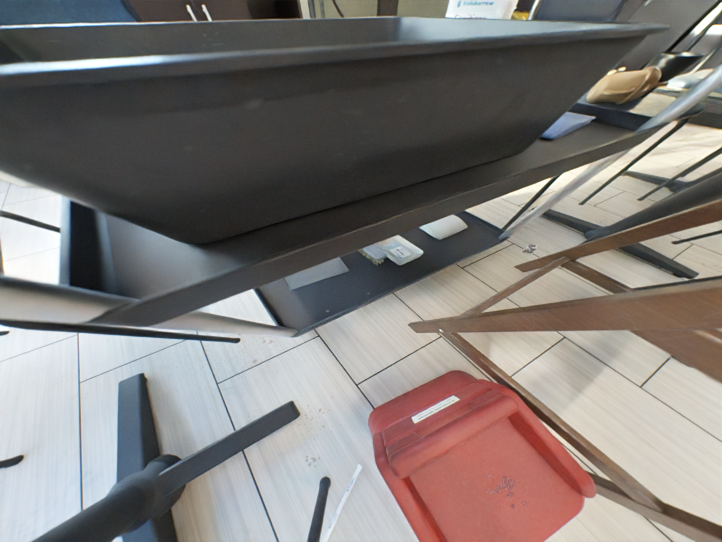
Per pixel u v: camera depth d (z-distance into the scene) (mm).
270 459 424
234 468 416
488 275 708
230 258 162
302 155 130
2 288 81
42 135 75
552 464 338
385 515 377
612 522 370
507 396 324
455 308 632
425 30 289
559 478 339
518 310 256
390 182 200
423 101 131
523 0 1779
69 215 167
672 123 1587
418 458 277
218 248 169
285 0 1349
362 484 401
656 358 540
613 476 310
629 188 1035
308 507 383
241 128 101
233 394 495
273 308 485
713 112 1447
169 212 127
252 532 365
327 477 405
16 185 1079
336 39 292
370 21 292
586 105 341
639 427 453
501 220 887
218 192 129
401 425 365
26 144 75
